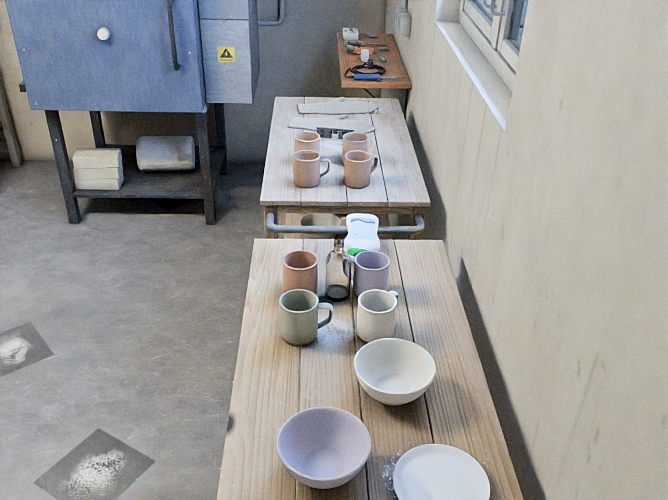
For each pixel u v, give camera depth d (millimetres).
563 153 1108
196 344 2784
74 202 3525
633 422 862
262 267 1685
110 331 2841
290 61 3953
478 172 1672
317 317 1426
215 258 3342
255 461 1169
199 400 2514
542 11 1213
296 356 1404
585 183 1018
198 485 2190
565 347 1094
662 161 795
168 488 2177
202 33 3056
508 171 1417
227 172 4143
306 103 2700
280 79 4011
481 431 1241
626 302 883
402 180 2127
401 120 2569
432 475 1144
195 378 2613
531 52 1273
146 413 2451
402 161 2250
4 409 2449
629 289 875
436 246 1793
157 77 3038
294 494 1113
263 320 1504
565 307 1095
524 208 1309
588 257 1005
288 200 1993
